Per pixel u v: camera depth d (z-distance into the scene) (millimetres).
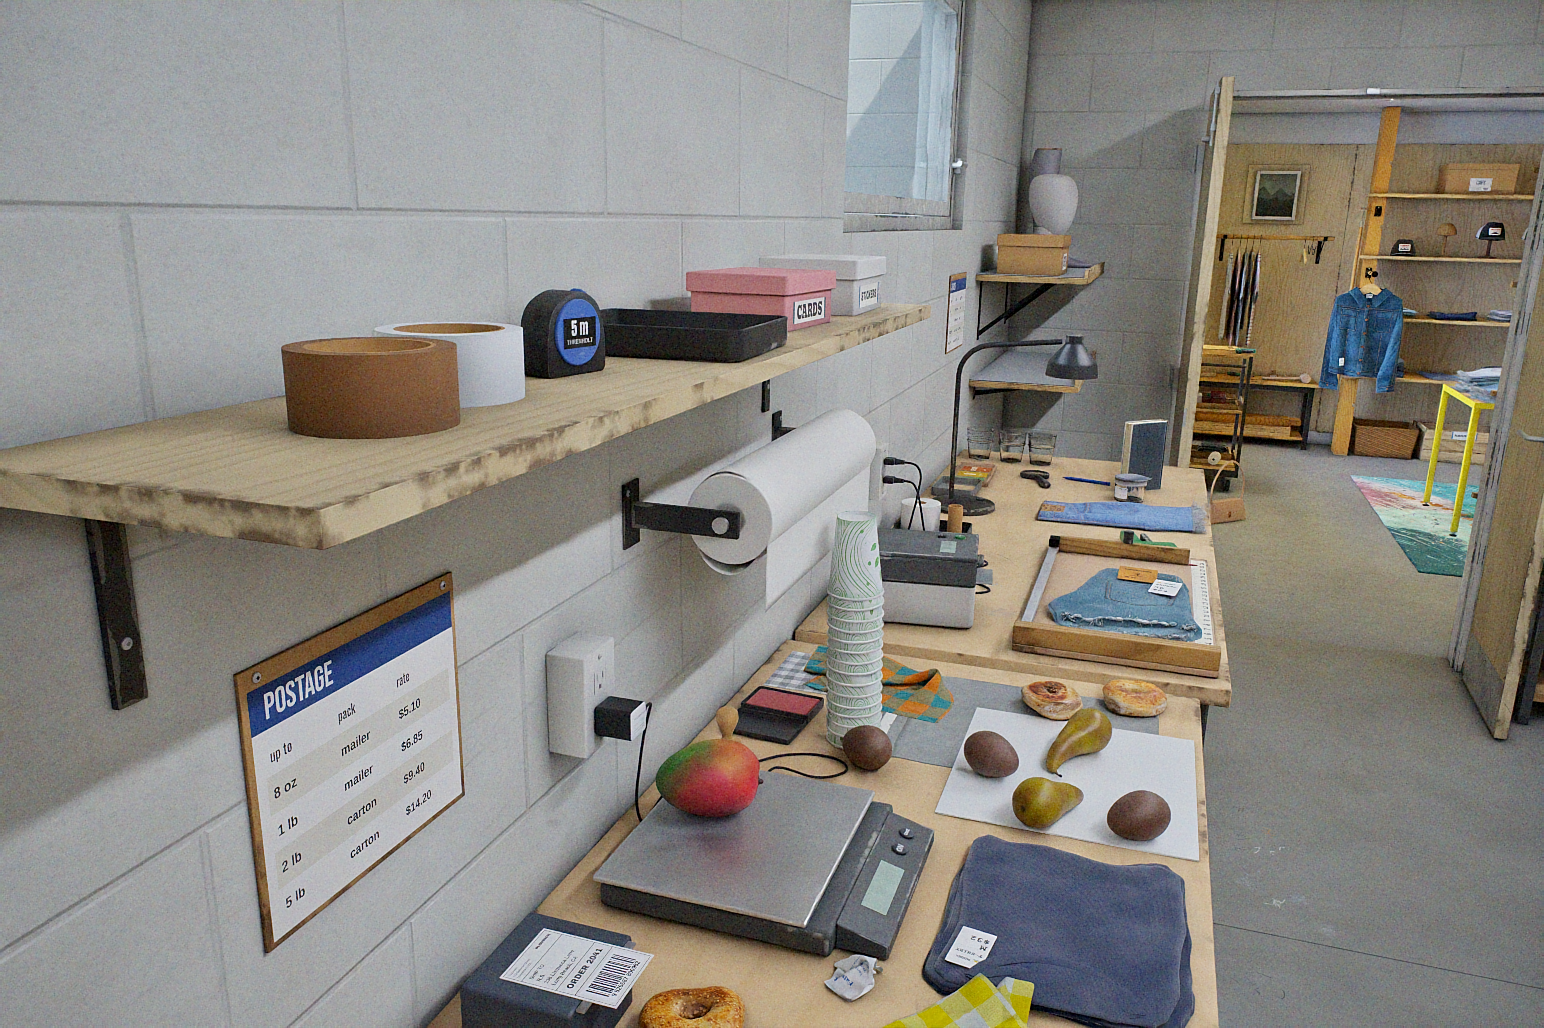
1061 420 4535
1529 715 3826
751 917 1153
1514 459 3853
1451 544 6009
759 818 1320
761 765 1540
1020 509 2936
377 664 915
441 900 1047
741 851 1251
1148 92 4147
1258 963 2567
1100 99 4205
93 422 651
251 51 733
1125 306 4352
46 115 606
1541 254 3875
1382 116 7828
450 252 958
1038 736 1638
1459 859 3009
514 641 1124
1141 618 2055
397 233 890
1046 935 1158
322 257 814
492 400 764
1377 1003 2443
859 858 1260
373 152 854
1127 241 4293
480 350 750
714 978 1109
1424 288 8263
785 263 1513
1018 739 1627
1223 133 3544
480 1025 979
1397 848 3056
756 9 1568
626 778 1417
